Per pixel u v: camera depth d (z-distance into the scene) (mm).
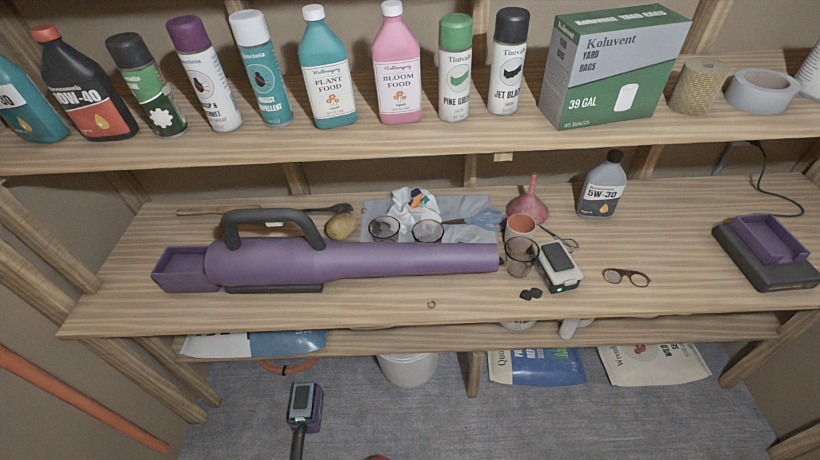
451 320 996
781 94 786
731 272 1055
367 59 1096
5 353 799
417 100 825
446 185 1425
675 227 1175
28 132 845
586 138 790
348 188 1426
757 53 1016
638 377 1648
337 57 758
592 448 1543
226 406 1716
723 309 985
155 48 1063
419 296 1046
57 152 838
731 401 1641
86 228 1204
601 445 1549
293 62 1097
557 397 1682
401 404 1690
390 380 1723
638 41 705
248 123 886
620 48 708
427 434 1604
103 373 1243
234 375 1812
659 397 1664
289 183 1314
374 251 1004
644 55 727
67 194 1145
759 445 1525
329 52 747
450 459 1538
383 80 782
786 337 1361
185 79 1126
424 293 1052
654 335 1410
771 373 1553
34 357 1028
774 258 988
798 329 1321
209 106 818
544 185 1331
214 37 1046
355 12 1009
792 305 980
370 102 928
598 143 793
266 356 1366
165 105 813
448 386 1734
